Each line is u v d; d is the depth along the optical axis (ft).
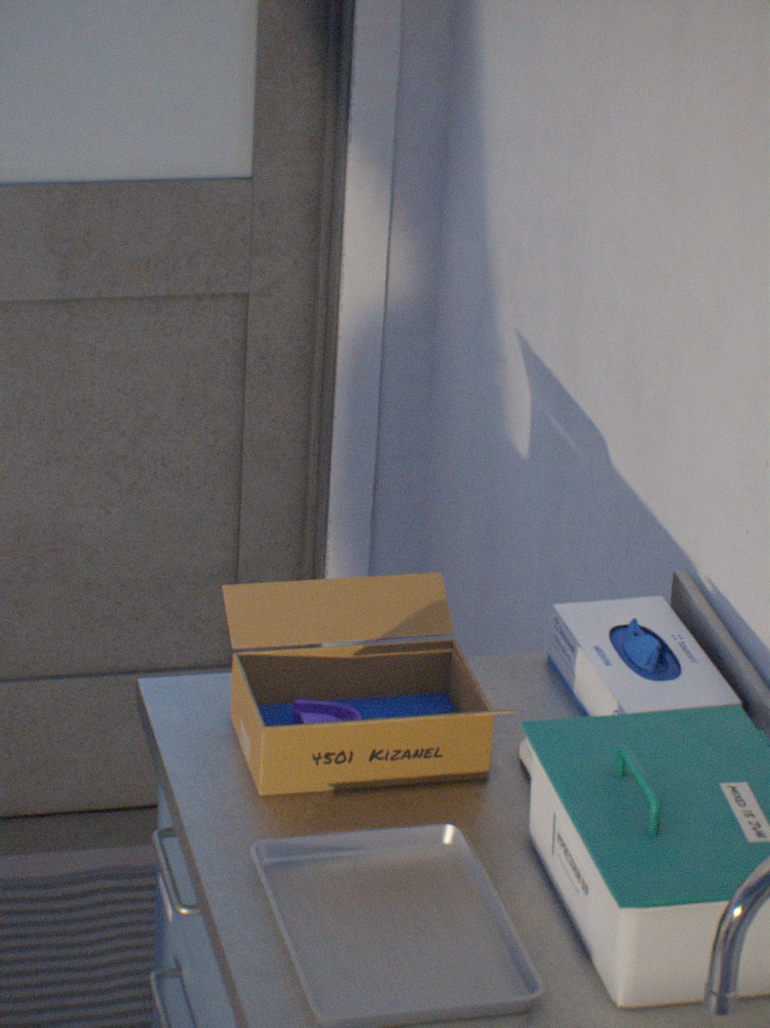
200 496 14.221
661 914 8.340
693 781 8.888
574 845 8.752
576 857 8.737
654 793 8.592
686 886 8.361
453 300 13.446
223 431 14.100
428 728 9.466
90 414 13.898
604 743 9.063
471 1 12.896
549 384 12.029
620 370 11.114
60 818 14.715
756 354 9.705
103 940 13.767
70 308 13.642
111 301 13.676
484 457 13.060
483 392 13.023
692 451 10.367
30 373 13.735
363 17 13.007
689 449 10.397
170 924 10.136
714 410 10.126
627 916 8.333
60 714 14.506
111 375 13.837
